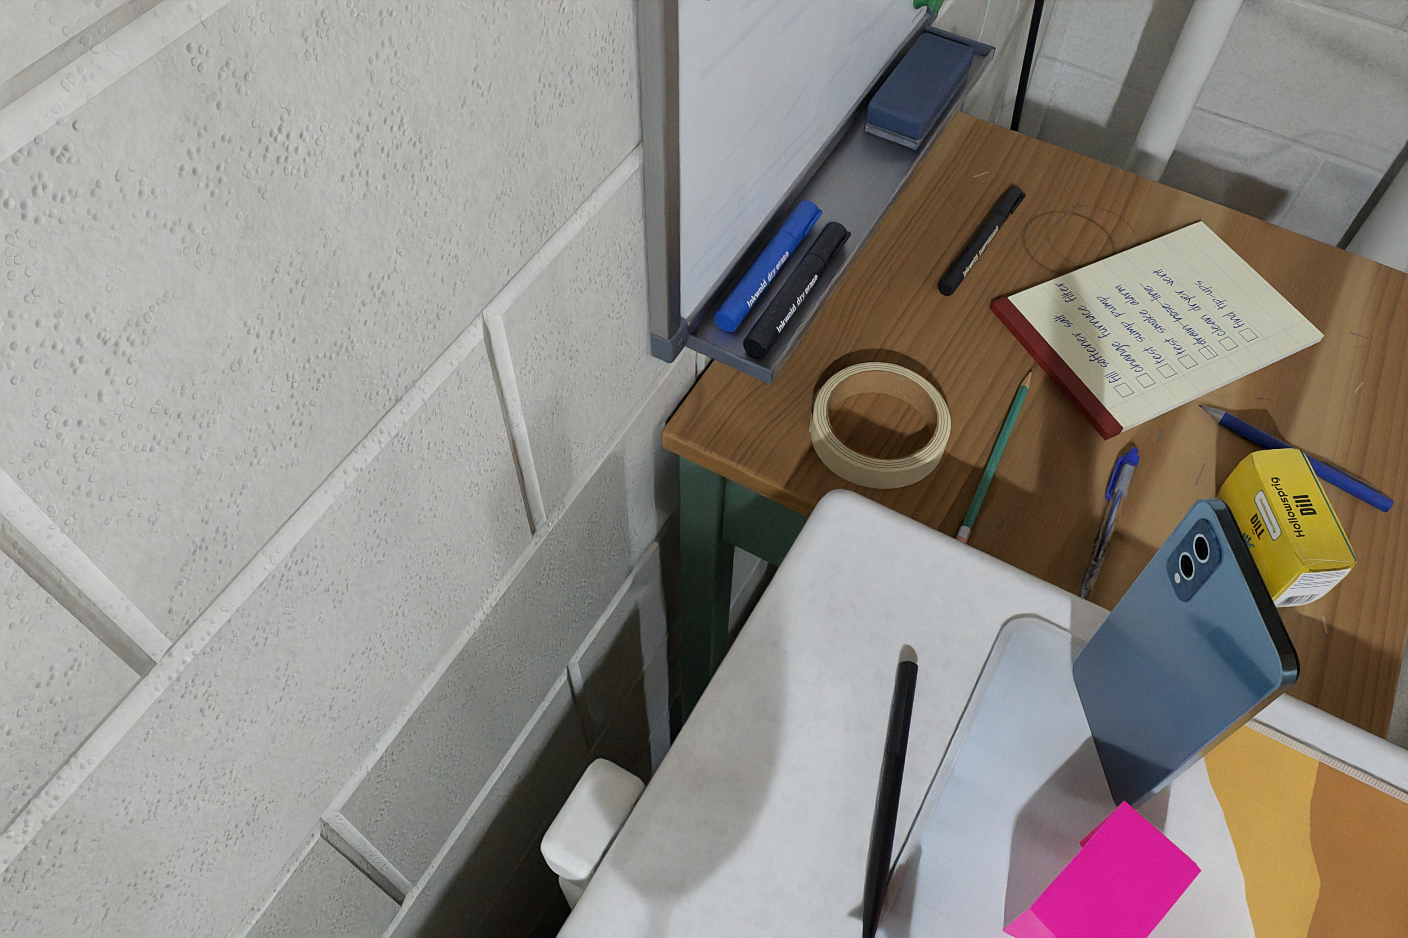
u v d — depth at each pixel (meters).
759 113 0.626
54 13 0.237
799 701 0.518
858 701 0.518
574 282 0.533
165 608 0.360
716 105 0.565
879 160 0.785
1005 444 0.725
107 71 0.257
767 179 0.690
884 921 0.458
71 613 0.322
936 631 0.541
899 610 0.547
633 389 0.672
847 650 0.534
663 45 0.475
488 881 0.853
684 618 0.984
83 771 0.358
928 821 0.483
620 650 0.911
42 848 0.353
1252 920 0.459
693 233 0.615
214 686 0.404
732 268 0.694
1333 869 0.472
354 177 0.353
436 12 0.354
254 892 0.504
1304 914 0.461
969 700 0.520
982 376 0.766
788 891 0.467
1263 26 1.389
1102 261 0.825
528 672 0.725
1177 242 0.839
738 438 0.731
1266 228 0.861
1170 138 1.267
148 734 0.380
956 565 0.563
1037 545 0.686
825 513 0.582
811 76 0.681
